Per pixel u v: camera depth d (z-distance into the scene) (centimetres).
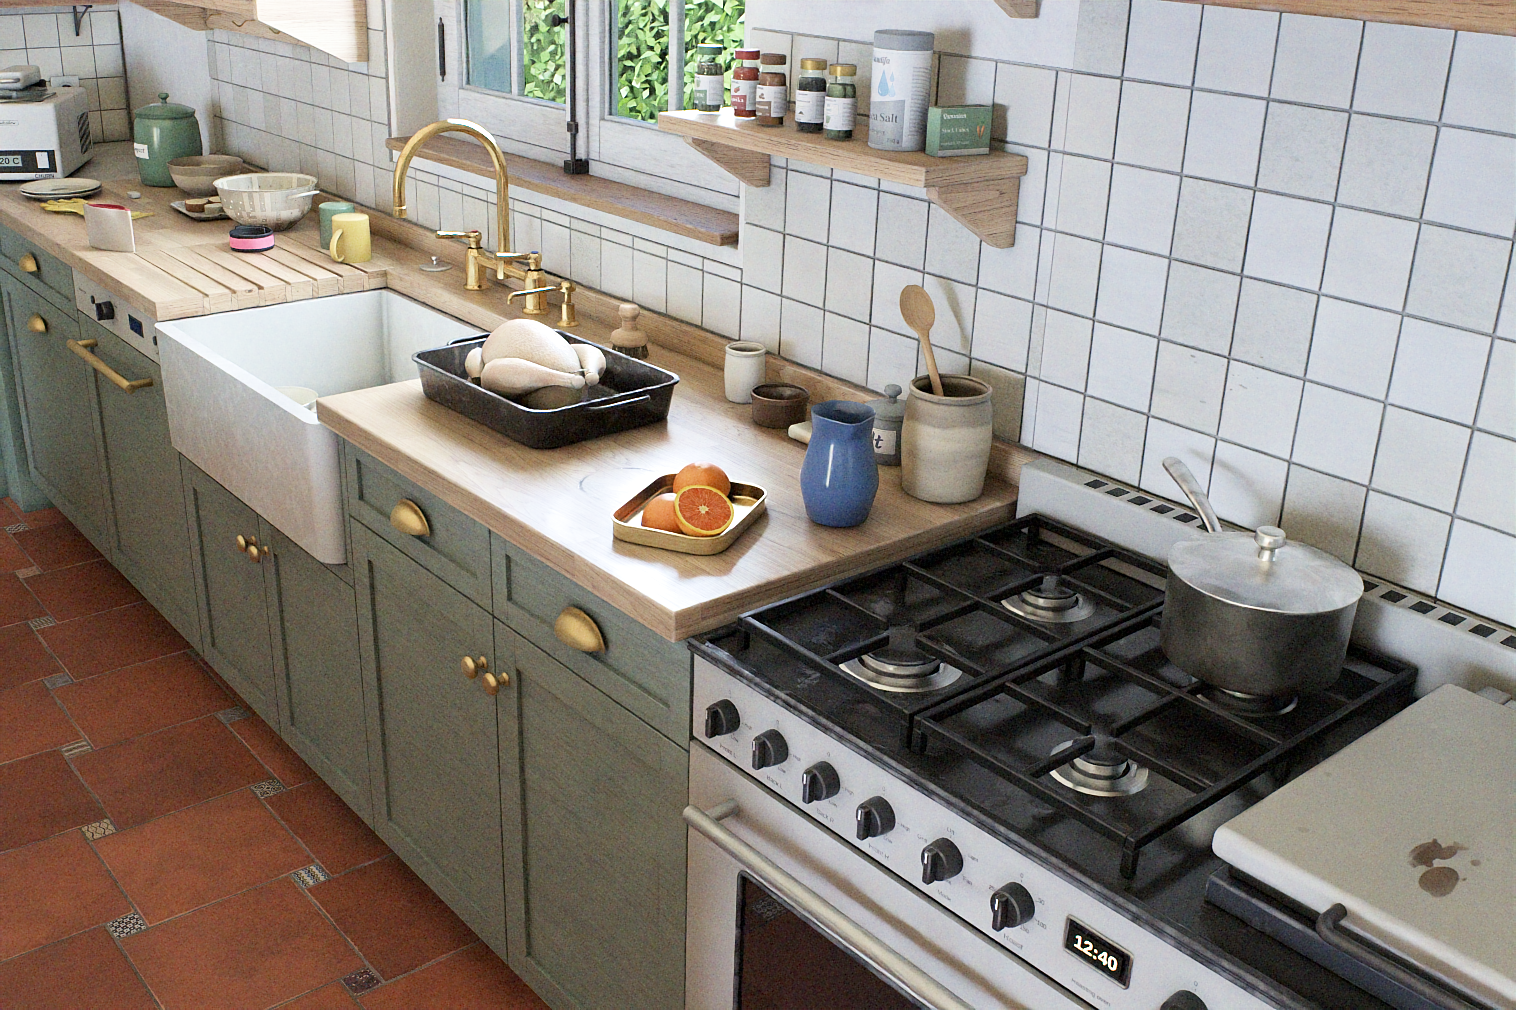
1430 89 153.0
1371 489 169.1
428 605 225.3
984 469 201.3
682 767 178.1
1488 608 160.8
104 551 363.5
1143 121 181.1
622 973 203.6
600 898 203.6
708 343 255.0
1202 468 185.8
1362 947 112.0
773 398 232.9
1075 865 131.0
